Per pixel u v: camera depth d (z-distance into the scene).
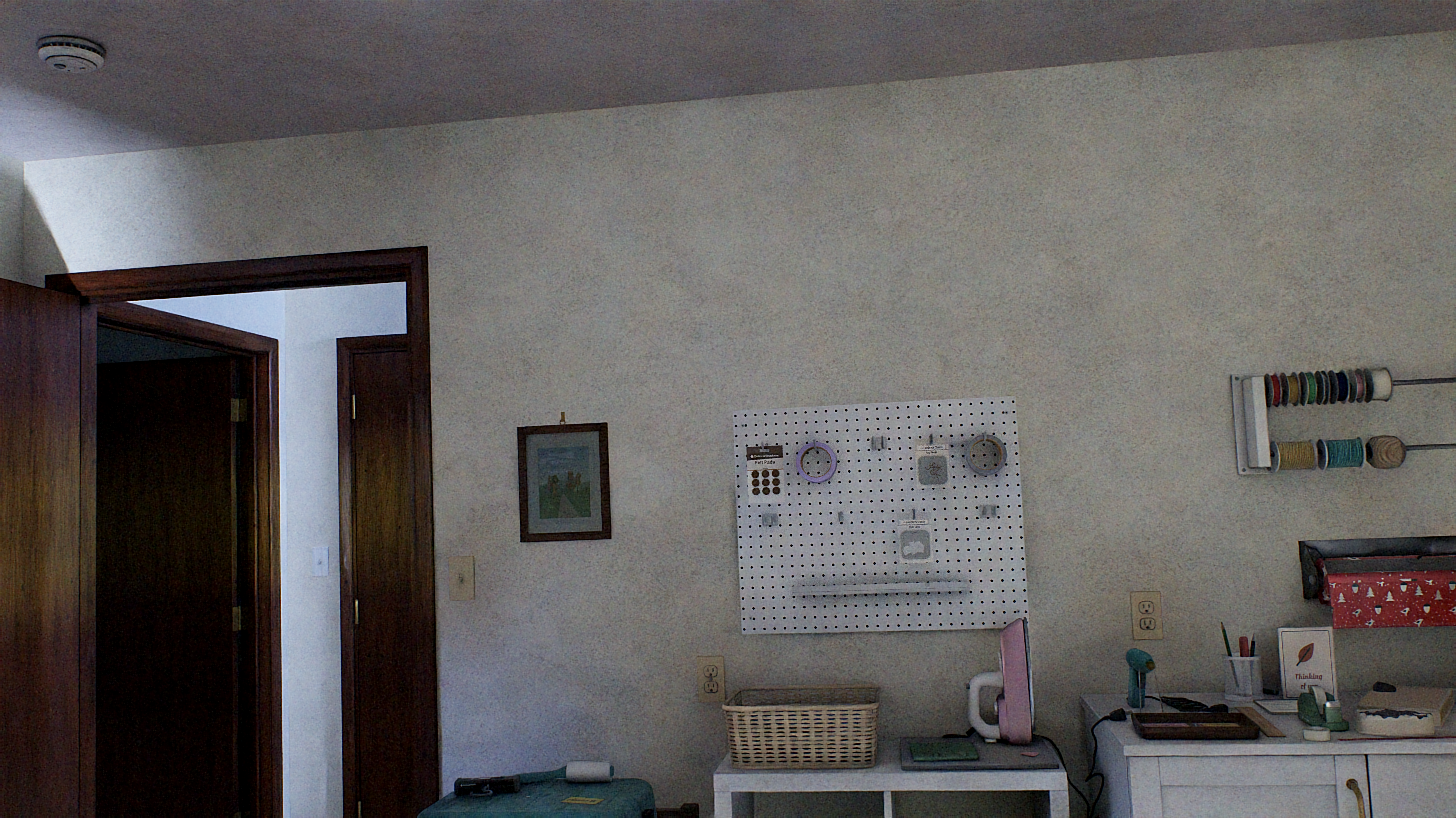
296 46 2.612
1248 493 2.786
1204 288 2.836
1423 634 2.706
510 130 3.135
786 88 3.006
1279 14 2.657
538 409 3.066
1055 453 2.860
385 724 4.539
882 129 2.983
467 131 3.153
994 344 2.902
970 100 2.955
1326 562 2.631
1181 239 2.852
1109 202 2.885
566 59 2.752
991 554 2.844
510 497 3.060
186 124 3.093
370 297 4.678
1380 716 2.222
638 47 2.697
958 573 2.853
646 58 2.766
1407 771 2.163
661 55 2.751
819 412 2.933
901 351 2.935
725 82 2.945
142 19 2.440
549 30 2.581
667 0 2.452
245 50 2.623
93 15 2.412
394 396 4.632
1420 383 2.678
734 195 3.029
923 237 2.947
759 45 2.715
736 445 2.958
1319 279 2.797
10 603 2.968
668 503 2.996
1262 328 2.809
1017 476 2.848
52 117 2.999
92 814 3.284
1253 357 2.807
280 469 4.637
